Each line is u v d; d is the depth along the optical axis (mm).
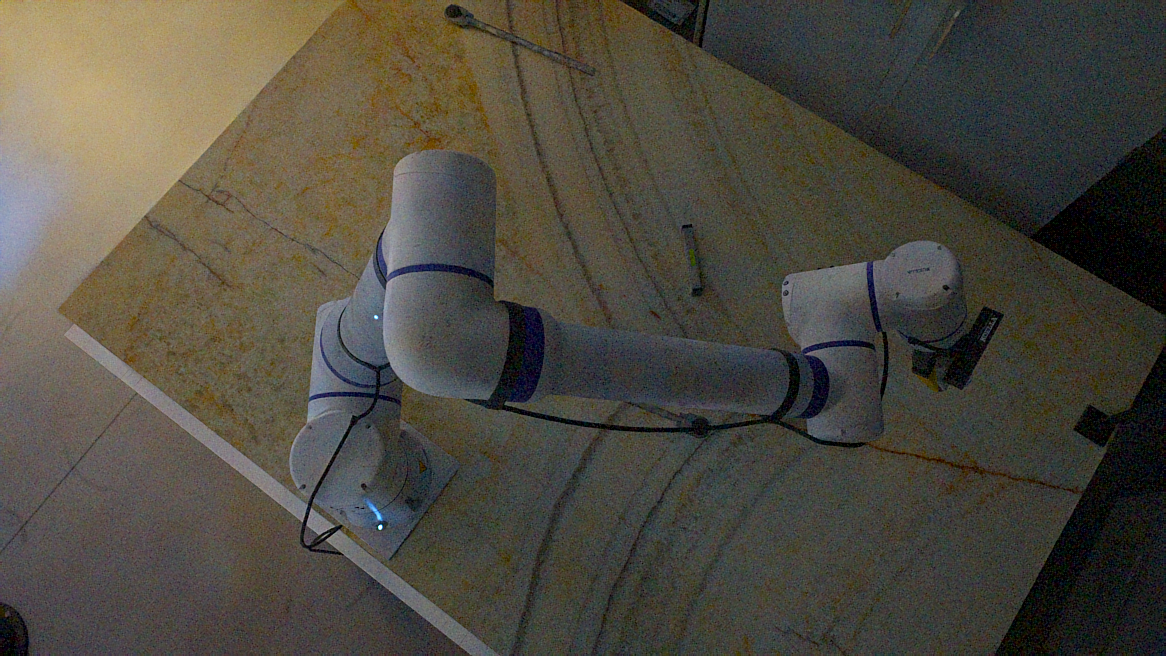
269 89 1919
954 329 1171
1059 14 1409
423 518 1633
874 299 1134
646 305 1747
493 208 969
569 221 1807
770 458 1650
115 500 2389
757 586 1582
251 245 1809
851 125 1977
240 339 1748
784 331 1724
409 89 1910
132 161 2700
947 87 1695
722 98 1884
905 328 1159
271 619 2286
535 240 1796
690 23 2184
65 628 2293
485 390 921
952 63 1635
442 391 909
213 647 2269
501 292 1764
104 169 2694
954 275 1086
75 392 2484
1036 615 2241
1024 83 1572
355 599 2295
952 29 1566
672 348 1019
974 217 1786
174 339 1752
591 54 1925
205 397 1714
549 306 1752
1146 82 1420
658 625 1566
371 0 1982
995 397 1674
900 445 1651
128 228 2633
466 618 1578
